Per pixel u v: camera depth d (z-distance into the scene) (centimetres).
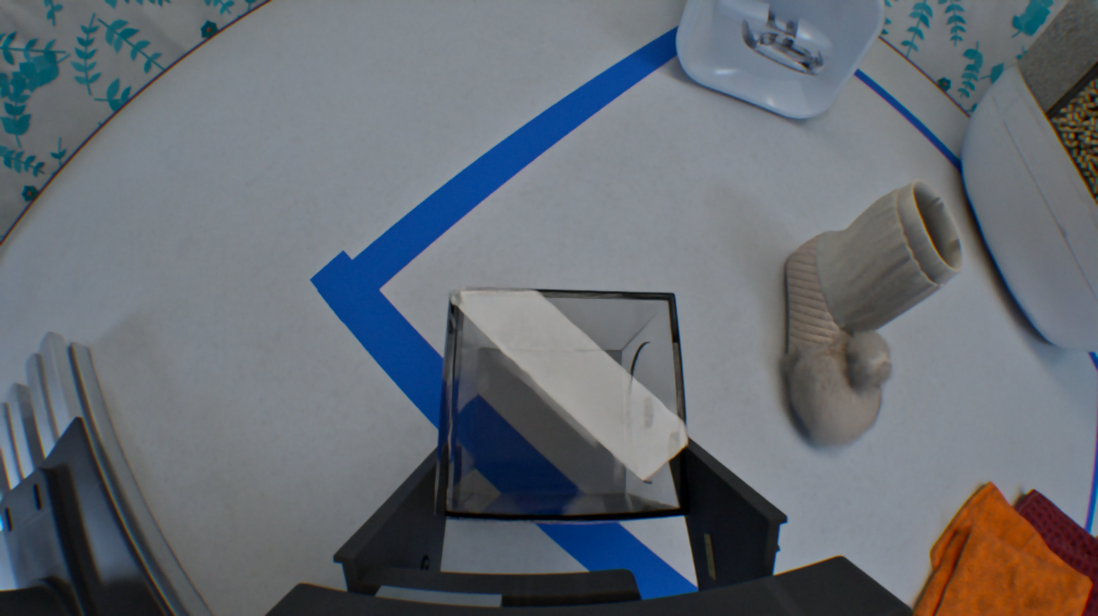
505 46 31.1
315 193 24.8
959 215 26.5
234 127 27.7
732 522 8.2
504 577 6.6
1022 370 20.1
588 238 23.7
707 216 24.6
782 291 22.7
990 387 19.7
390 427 19.3
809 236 24.4
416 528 9.7
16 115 19.2
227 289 22.0
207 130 27.7
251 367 20.2
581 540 17.3
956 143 31.3
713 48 27.3
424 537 10.1
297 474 18.1
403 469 18.5
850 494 17.6
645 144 26.9
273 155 26.2
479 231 23.8
